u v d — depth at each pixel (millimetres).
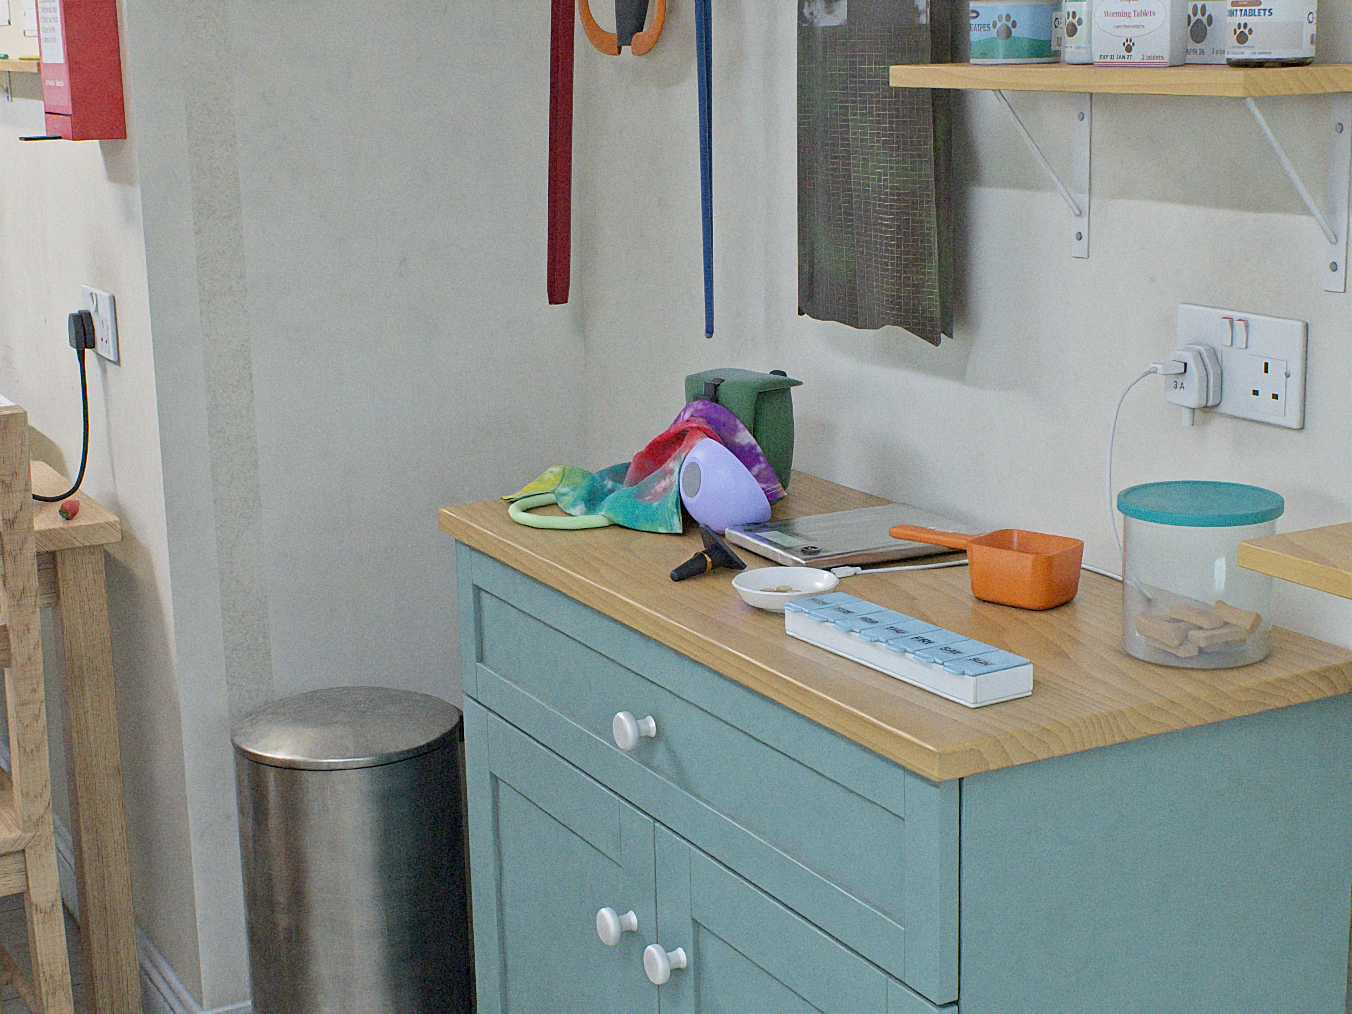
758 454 2193
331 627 2777
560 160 2673
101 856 2814
